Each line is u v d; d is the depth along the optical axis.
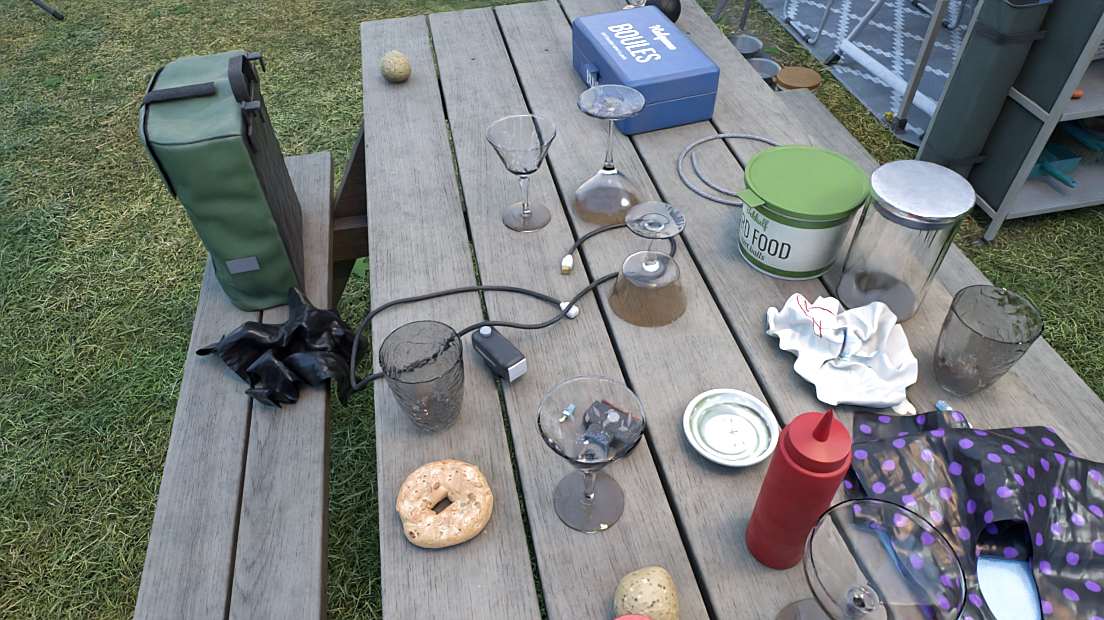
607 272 0.932
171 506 1.048
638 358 0.827
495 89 1.283
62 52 3.116
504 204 1.043
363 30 1.474
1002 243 2.055
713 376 0.805
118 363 1.828
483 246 0.977
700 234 0.981
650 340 0.846
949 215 0.732
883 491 0.671
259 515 1.033
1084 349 1.772
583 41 1.236
